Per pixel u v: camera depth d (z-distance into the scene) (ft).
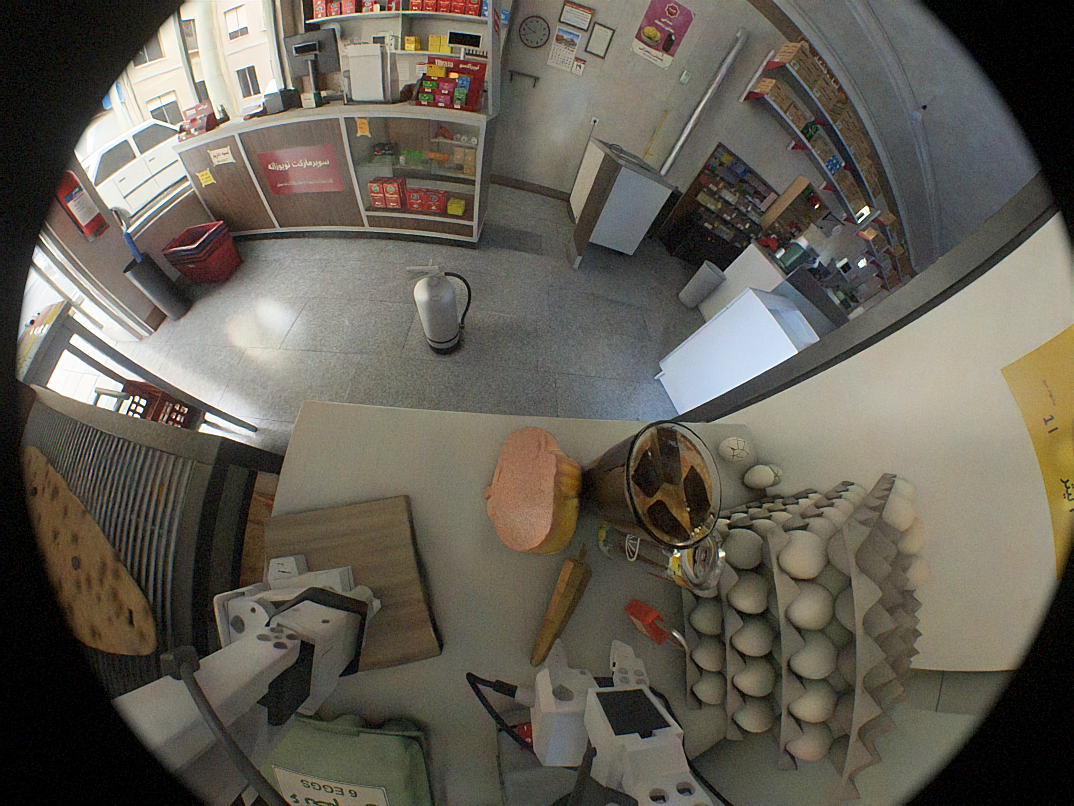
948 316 0.365
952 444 0.355
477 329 4.246
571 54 3.875
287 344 2.952
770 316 2.658
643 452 0.452
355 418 0.737
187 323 2.202
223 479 0.386
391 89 2.146
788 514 0.673
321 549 0.490
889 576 0.300
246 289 2.999
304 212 3.407
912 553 0.310
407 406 3.241
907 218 5.189
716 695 0.450
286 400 2.625
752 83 3.610
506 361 4.115
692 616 0.656
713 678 0.504
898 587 0.264
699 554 0.445
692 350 4.022
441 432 0.820
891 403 0.658
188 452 0.325
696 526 0.410
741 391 1.616
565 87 4.825
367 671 0.398
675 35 2.980
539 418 0.964
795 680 0.265
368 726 0.292
